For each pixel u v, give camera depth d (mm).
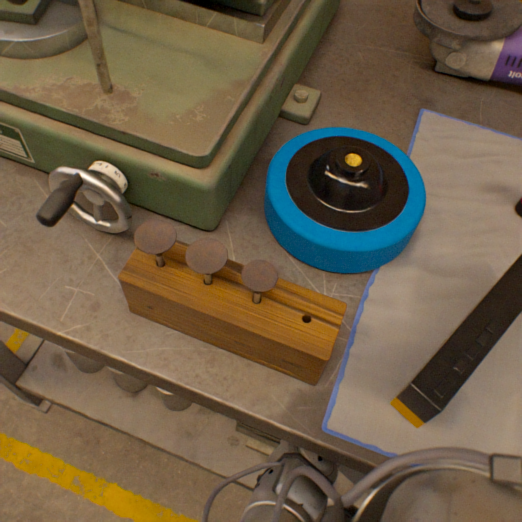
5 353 1020
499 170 544
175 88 465
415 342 429
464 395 405
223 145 436
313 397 399
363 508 212
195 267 342
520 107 605
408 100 598
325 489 236
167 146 405
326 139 485
